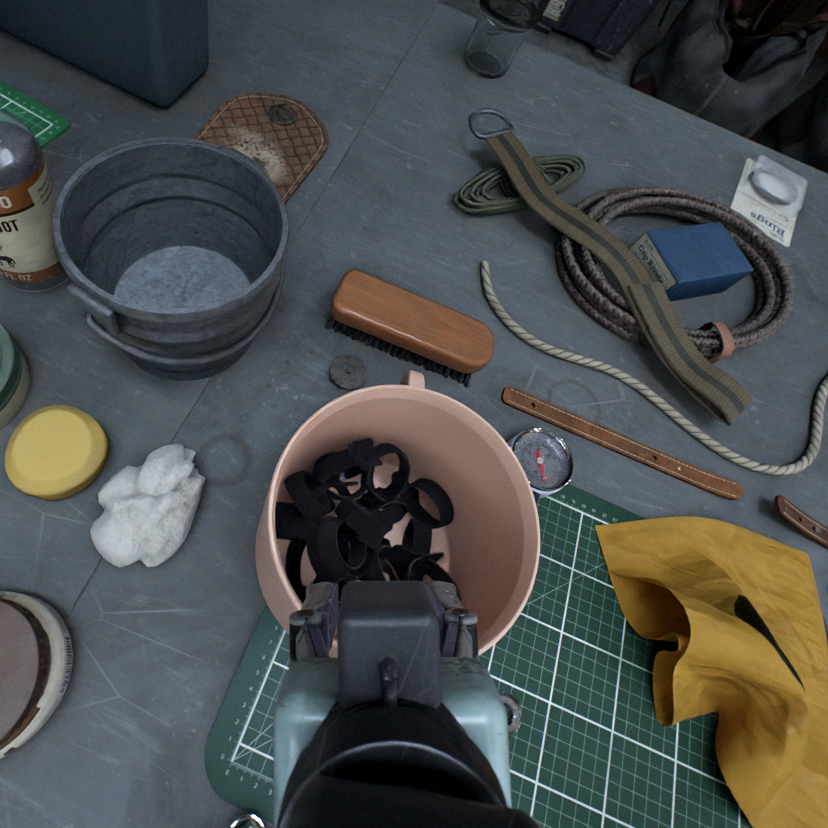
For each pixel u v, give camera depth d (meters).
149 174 0.427
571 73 0.792
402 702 0.121
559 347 0.563
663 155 0.746
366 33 0.740
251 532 0.424
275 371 0.489
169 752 0.354
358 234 0.578
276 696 0.376
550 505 0.480
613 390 0.552
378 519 0.362
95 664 0.367
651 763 0.403
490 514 0.356
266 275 0.370
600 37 2.498
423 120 0.681
